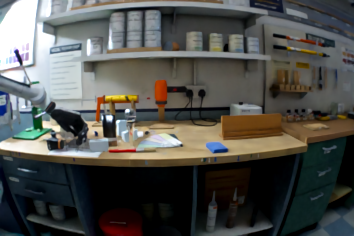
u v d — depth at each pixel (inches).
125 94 56.85
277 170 42.15
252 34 56.14
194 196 36.47
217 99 58.66
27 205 37.37
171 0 44.86
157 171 59.24
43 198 32.84
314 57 57.57
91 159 30.84
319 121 50.47
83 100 51.23
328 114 55.41
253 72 58.02
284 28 55.43
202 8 47.45
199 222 45.19
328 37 57.53
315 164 39.28
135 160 31.27
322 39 56.65
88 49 47.83
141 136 42.81
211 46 49.59
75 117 32.45
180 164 31.81
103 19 52.89
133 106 50.43
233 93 58.67
